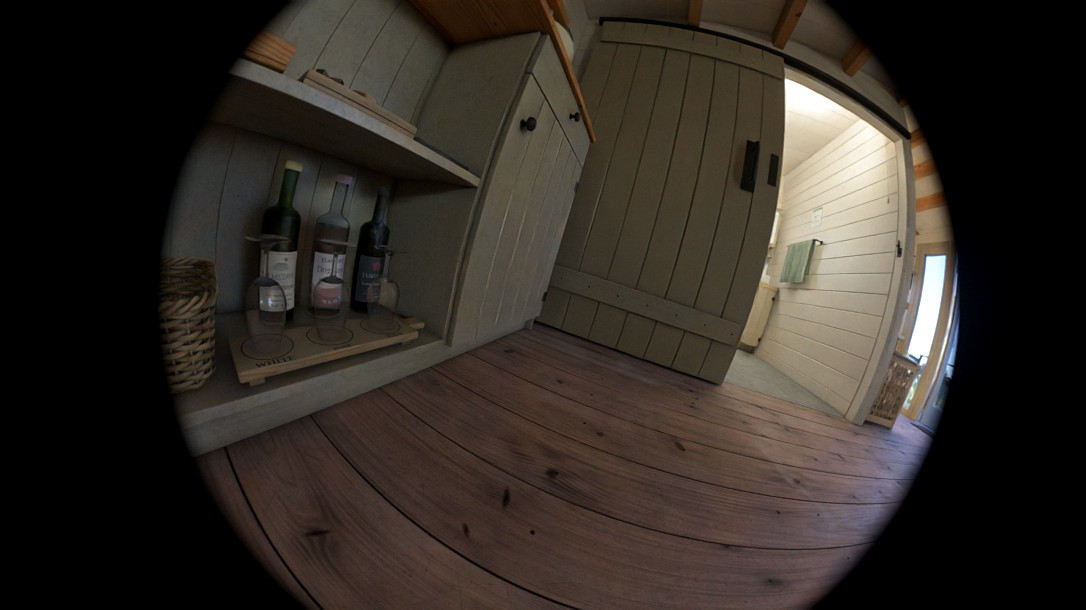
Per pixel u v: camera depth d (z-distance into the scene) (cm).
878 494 23.9
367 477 22.7
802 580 12.7
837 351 111.1
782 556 18.5
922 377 95.1
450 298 51.4
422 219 52.7
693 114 92.3
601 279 110.5
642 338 108.4
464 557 18.3
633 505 31.2
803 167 184.8
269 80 9.1
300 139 25.8
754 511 29.6
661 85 94.8
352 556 12.6
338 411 30.4
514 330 99.3
